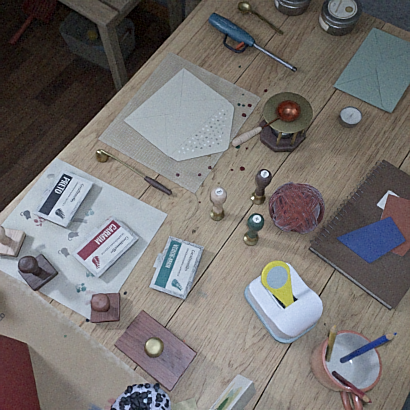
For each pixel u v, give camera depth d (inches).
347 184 30.77
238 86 33.99
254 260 28.63
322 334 26.89
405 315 27.37
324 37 35.75
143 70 34.52
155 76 34.26
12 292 27.82
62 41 73.31
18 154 65.27
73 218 29.49
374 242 28.33
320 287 27.97
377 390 25.77
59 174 30.35
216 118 32.72
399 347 26.66
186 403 25.39
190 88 33.78
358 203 29.52
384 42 35.27
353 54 35.09
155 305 27.51
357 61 34.61
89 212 29.87
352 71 34.26
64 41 73.32
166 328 26.01
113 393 25.60
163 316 27.25
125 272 28.27
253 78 34.27
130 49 71.84
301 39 35.69
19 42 73.08
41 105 68.57
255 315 27.28
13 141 66.10
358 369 25.62
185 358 25.33
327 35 35.82
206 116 32.82
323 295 27.79
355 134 32.32
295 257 28.72
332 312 27.39
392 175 30.33
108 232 28.72
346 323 27.15
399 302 27.67
